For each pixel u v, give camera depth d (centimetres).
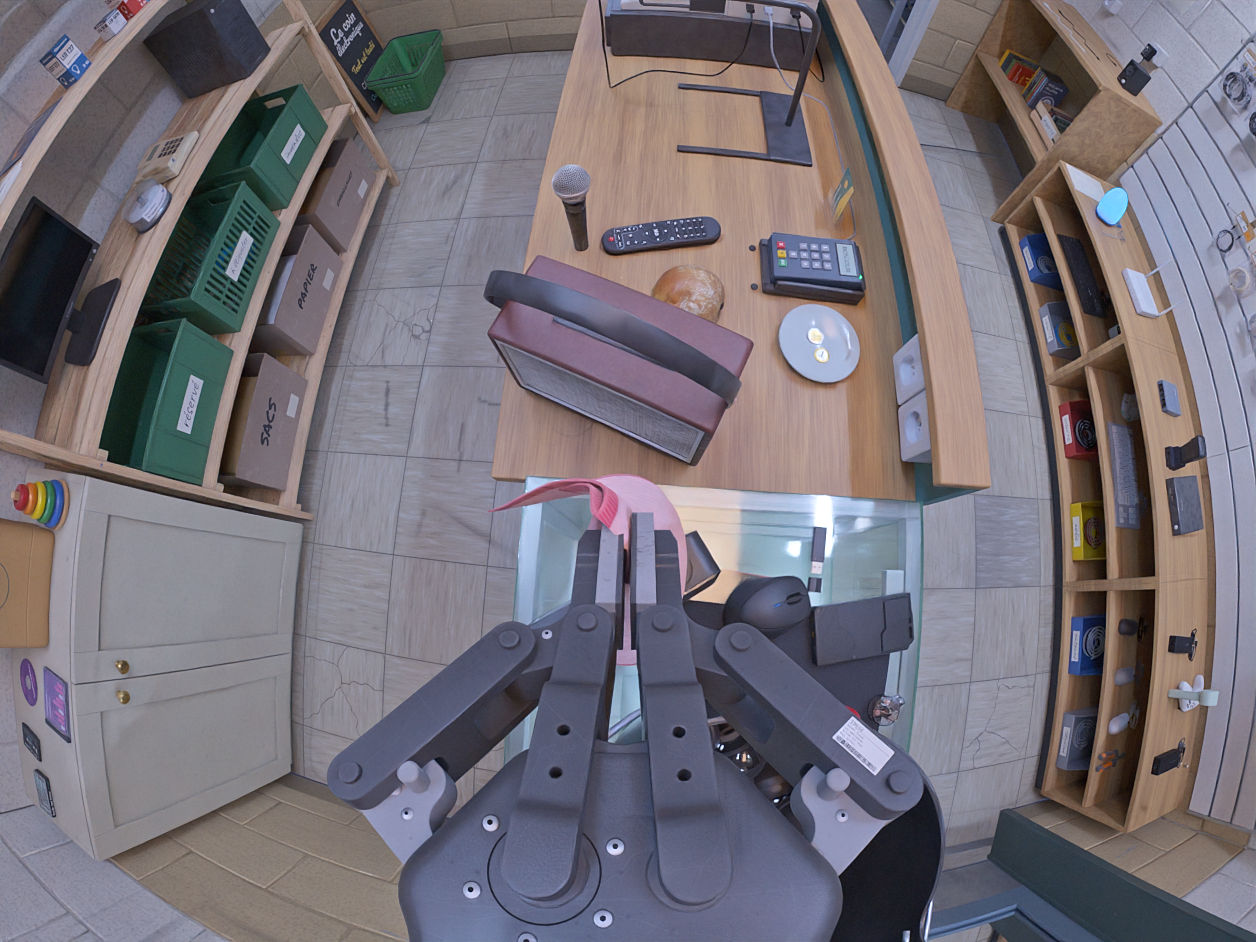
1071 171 120.2
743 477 62.2
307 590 149.8
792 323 65.6
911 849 30.8
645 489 28.2
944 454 47.5
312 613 148.1
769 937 5.8
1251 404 71.8
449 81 199.5
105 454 70.8
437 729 9.2
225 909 60.0
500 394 161.4
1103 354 117.2
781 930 5.9
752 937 5.9
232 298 110.1
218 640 106.5
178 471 97.1
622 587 12.8
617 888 6.8
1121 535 114.2
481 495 154.7
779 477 62.0
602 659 10.7
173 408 94.1
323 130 130.5
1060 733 120.9
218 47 76.4
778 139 73.0
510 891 6.7
